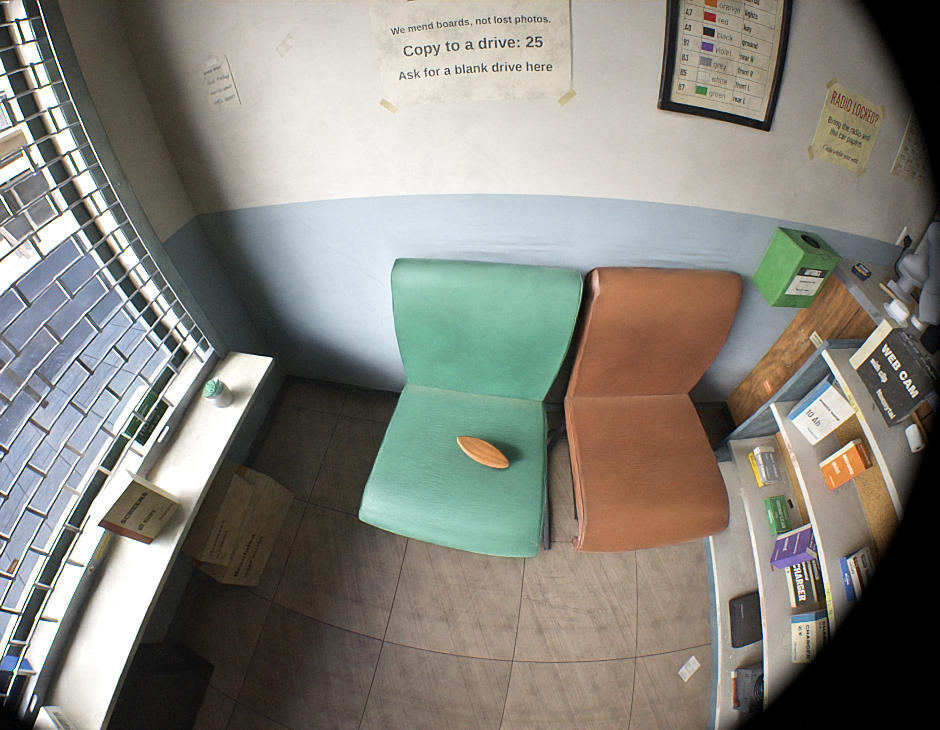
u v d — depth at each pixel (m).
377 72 0.627
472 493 0.726
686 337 0.681
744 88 0.377
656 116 0.515
